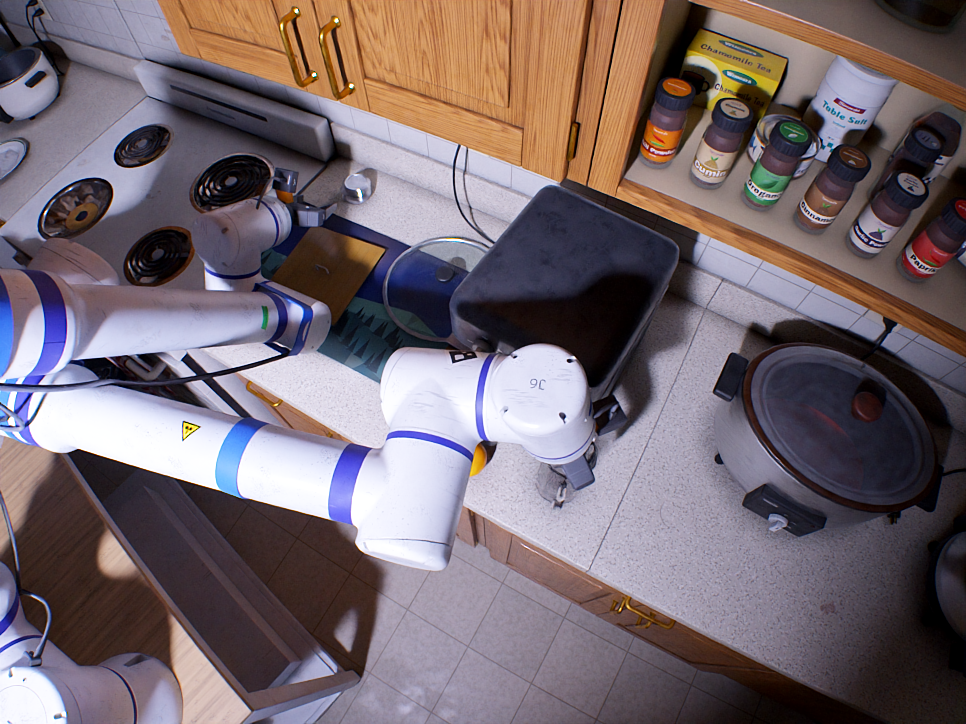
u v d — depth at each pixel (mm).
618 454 1002
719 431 941
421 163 1242
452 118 661
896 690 793
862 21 419
